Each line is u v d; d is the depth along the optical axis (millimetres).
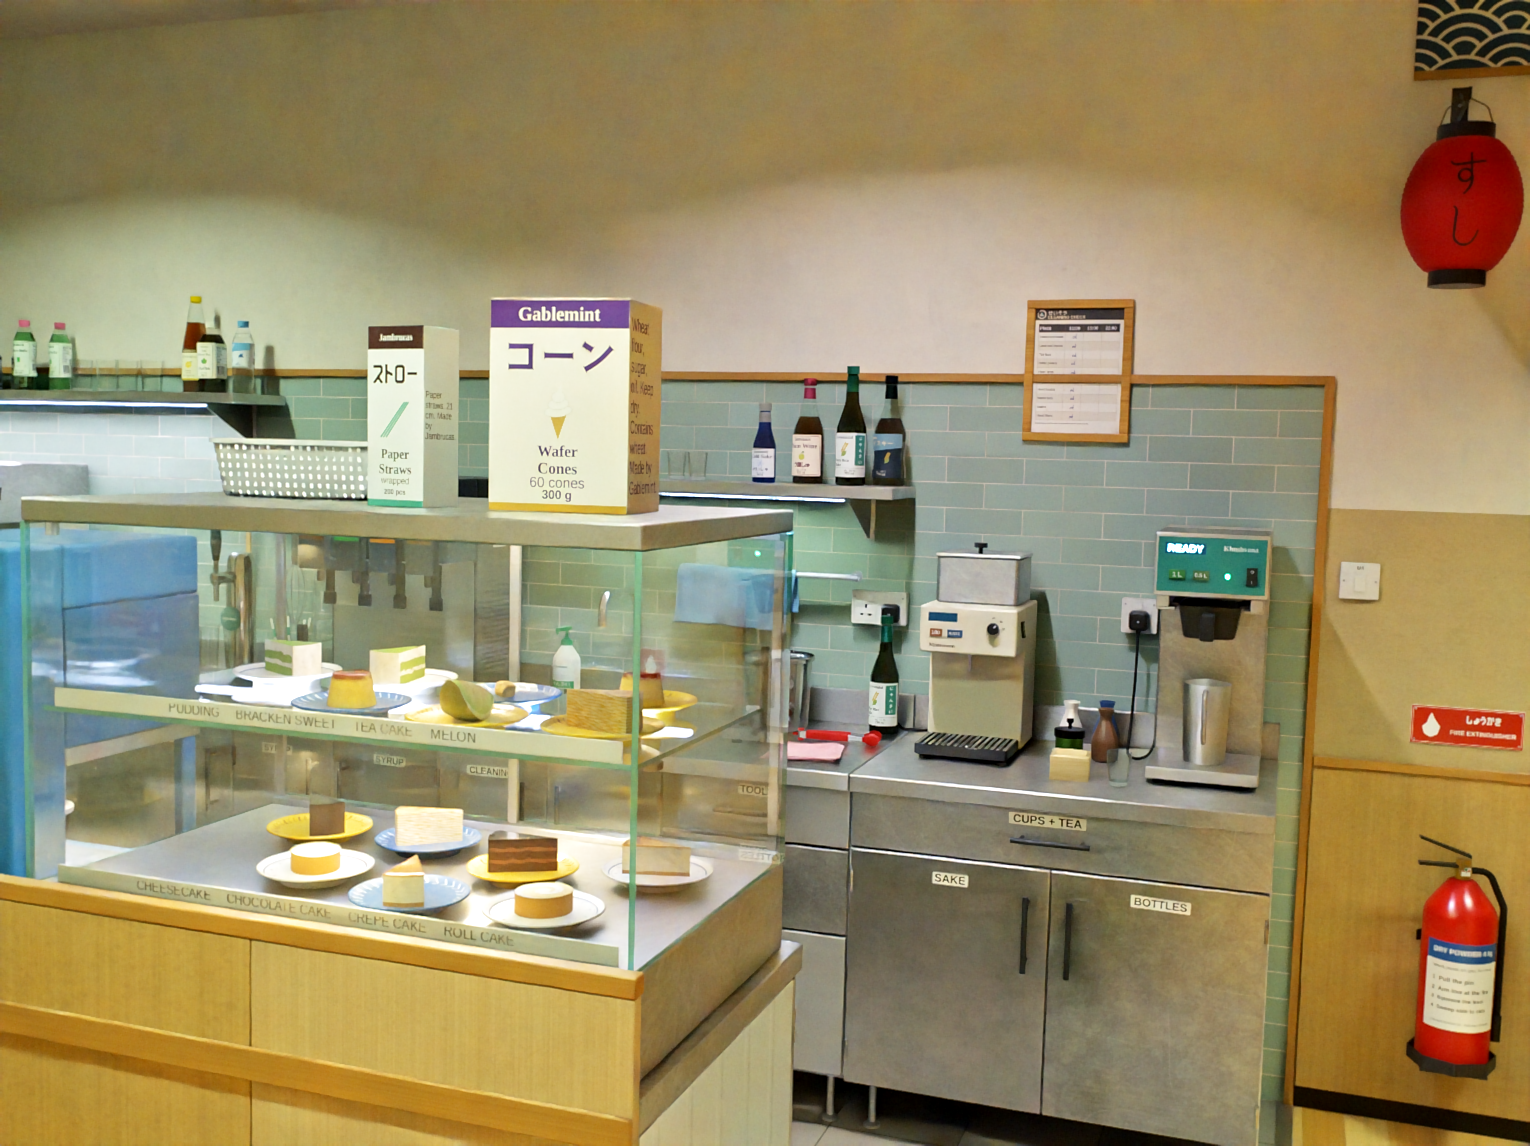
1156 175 3597
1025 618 3541
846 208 3860
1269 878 3054
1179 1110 3150
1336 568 3526
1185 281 3593
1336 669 3543
